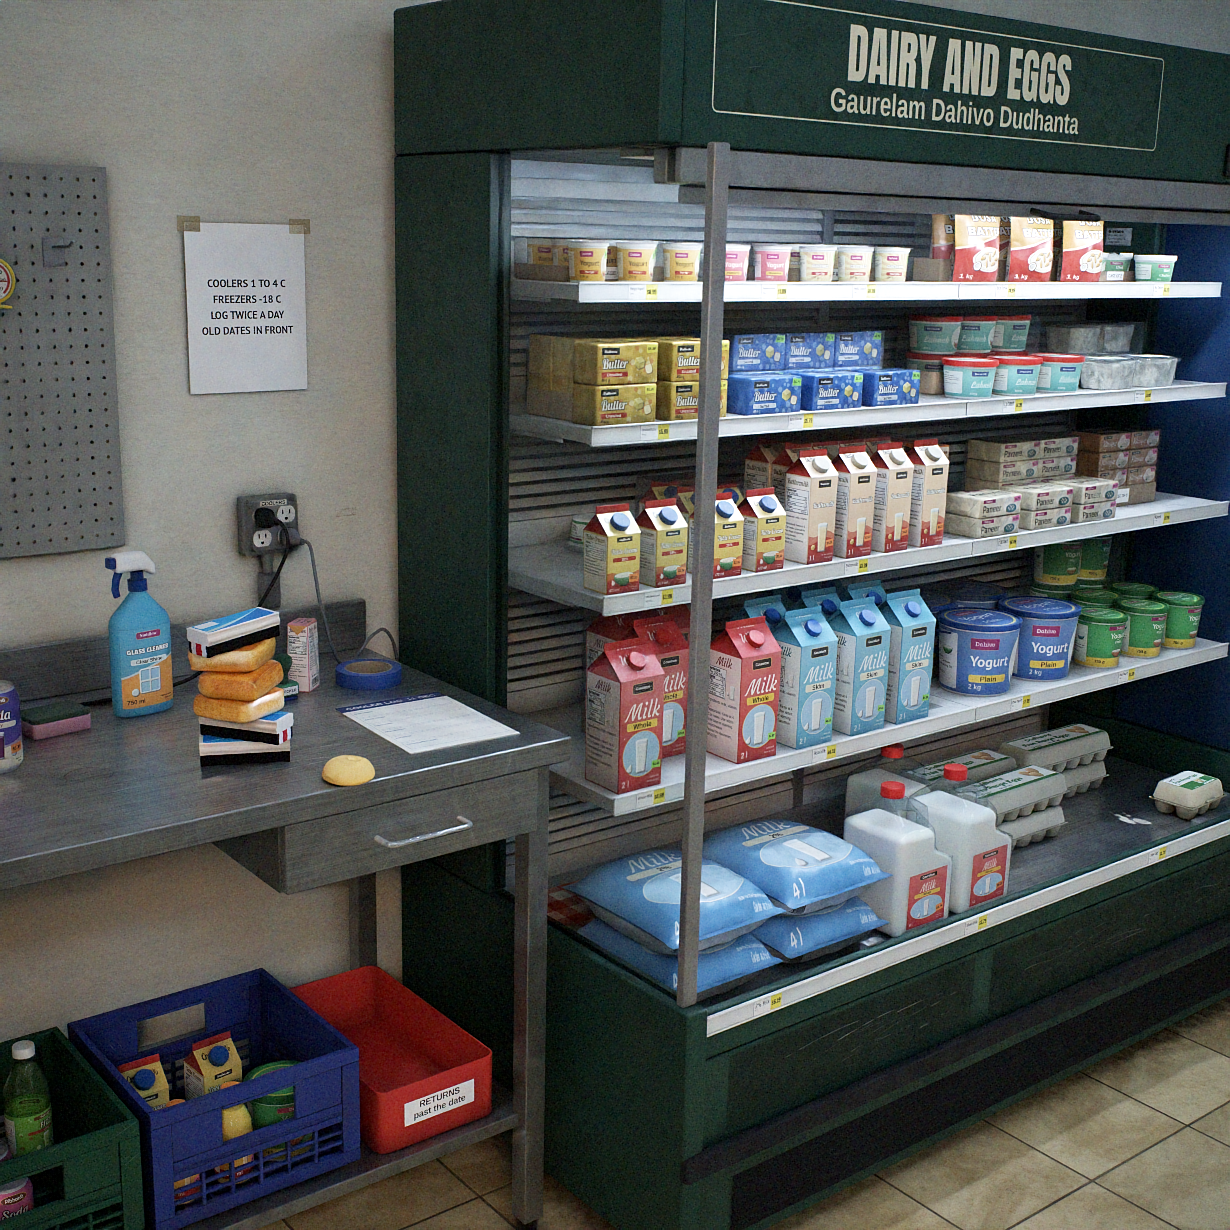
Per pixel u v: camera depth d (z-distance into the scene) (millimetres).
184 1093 2573
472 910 2827
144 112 2481
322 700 2573
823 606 2929
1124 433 3441
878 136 2435
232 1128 2316
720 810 3355
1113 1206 2743
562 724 2904
